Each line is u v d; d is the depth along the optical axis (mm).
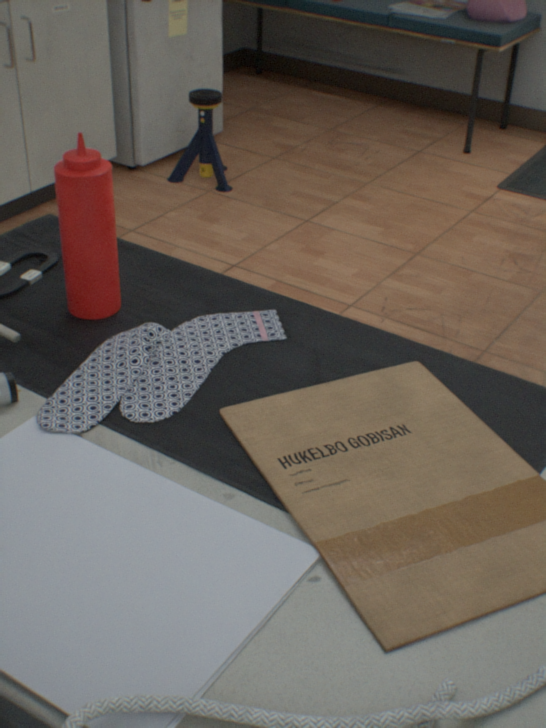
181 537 726
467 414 869
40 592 676
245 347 961
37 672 618
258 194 3314
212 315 1009
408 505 763
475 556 717
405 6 3702
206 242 2987
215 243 2983
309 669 631
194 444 827
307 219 3151
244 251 2941
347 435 837
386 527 740
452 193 3365
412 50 4090
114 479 781
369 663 636
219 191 3322
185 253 2920
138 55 3188
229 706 593
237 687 617
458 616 667
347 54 4273
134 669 622
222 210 3193
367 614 666
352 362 944
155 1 3170
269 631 657
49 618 656
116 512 748
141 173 3446
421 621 663
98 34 3061
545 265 2914
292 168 3524
